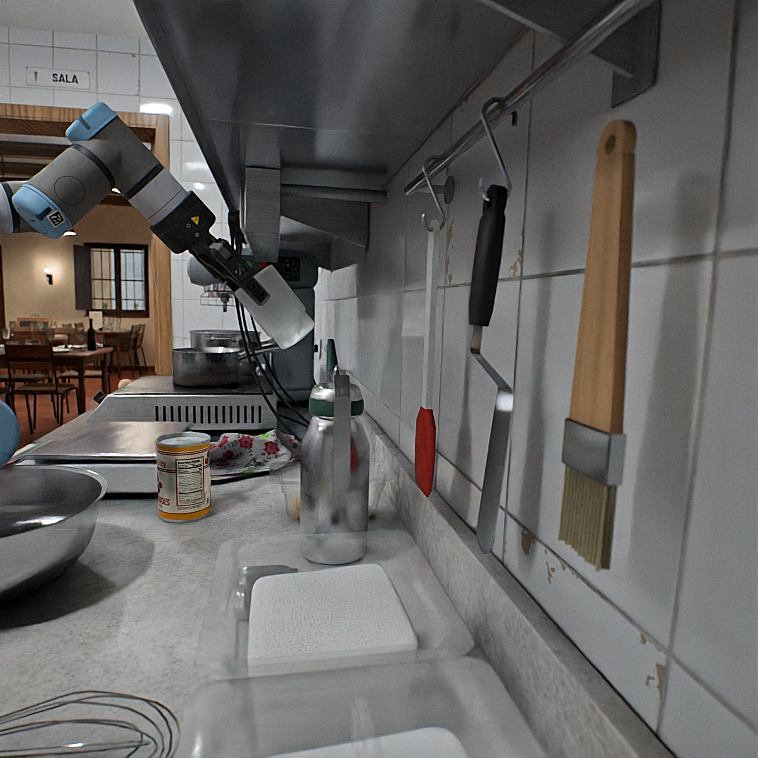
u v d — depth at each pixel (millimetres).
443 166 492
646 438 291
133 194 639
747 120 225
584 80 348
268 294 736
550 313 394
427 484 534
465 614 498
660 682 276
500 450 399
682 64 262
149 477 781
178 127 2685
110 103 2608
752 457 224
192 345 1597
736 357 233
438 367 662
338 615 354
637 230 298
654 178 284
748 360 226
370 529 714
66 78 2550
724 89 237
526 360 431
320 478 593
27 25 2458
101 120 594
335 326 1763
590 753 297
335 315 1764
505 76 469
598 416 251
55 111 2554
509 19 413
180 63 505
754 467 223
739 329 231
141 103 2636
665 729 271
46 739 345
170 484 705
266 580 411
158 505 727
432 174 523
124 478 776
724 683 236
